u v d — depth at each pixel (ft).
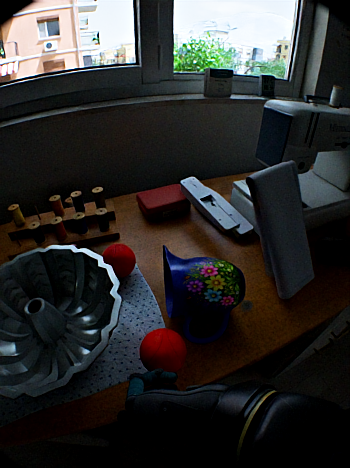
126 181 2.768
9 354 1.031
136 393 0.599
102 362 1.088
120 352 1.133
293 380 3.075
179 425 0.466
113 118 2.241
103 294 1.259
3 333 1.069
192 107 2.476
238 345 1.168
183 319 1.288
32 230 1.554
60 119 1.960
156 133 2.527
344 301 1.350
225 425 0.369
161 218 1.966
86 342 1.138
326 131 1.349
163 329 1.046
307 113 1.220
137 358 1.113
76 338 1.138
